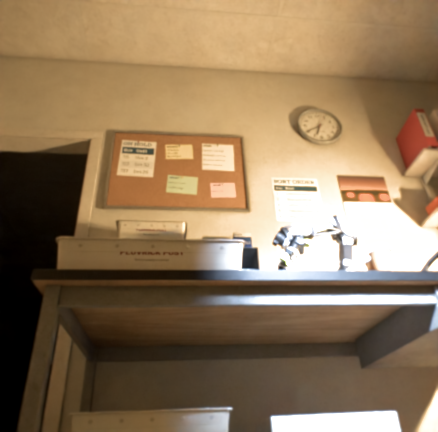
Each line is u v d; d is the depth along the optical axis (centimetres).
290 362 186.8
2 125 240.4
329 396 180.9
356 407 179.7
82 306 115.0
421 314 135.0
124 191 224.2
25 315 703.3
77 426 117.0
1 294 619.2
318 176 246.7
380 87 297.4
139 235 179.6
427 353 157.3
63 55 273.5
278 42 272.6
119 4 245.3
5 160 360.5
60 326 182.7
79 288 117.1
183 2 246.4
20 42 263.9
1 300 639.7
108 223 214.0
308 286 125.4
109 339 165.7
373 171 253.7
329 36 270.6
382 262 134.4
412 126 249.0
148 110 259.8
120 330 156.0
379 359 162.6
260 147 253.8
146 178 230.4
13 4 242.6
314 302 122.8
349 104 284.0
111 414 119.3
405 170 257.2
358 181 247.6
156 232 181.3
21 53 270.7
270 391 179.3
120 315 141.3
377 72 297.5
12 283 586.4
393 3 253.0
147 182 229.0
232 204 227.6
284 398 178.4
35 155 356.7
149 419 120.0
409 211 240.4
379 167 256.1
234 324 156.2
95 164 231.6
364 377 186.9
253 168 244.4
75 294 116.0
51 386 169.6
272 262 212.7
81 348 152.7
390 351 153.9
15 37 260.8
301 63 287.7
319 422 126.8
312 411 176.9
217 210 224.6
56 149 246.9
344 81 296.5
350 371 187.7
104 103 258.7
